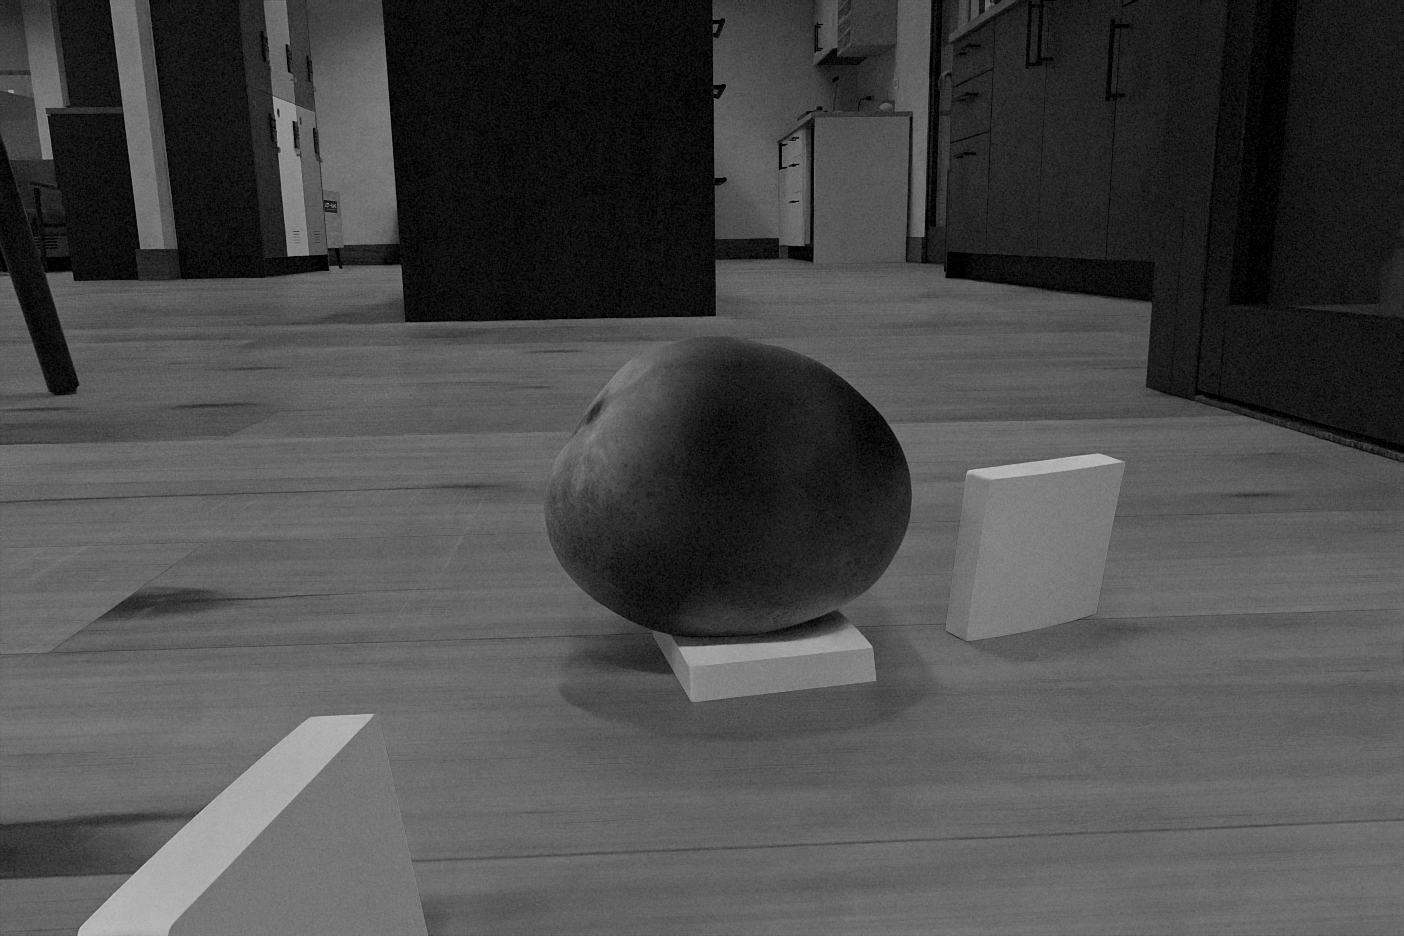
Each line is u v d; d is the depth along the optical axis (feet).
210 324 7.935
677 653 1.423
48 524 2.293
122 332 7.328
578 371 4.791
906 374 4.518
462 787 1.164
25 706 1.386
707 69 7.608
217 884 0.568
